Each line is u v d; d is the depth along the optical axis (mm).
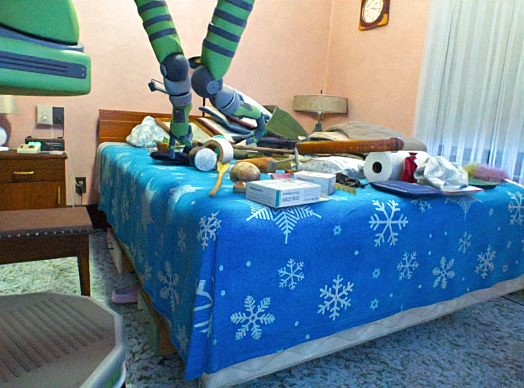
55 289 1716
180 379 1182
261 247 825
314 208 916
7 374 799
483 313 1772
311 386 1186
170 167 1429
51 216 1423
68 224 1341
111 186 1871
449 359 1378
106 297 1682
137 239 1351
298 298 905
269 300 863
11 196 1991
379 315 1073
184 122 1048
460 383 1258
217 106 902
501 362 1377
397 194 1135
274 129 2401
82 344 919
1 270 1888
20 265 1953
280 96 3211
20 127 2309
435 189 1109
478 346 1477
